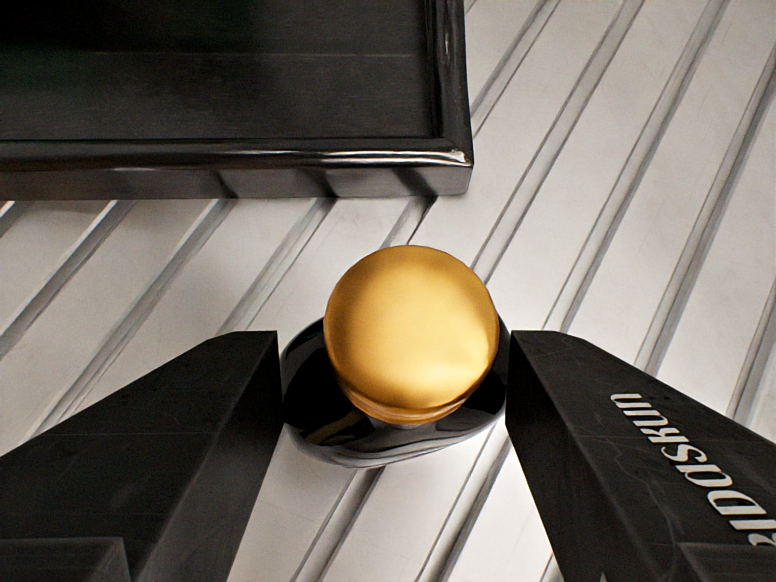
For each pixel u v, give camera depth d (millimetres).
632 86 280
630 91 279
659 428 81
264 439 110
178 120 262
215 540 80
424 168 233
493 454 229
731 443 78
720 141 269
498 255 260
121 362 228
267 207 254
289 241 252
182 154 229
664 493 67
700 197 258
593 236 264
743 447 77
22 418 220
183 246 250
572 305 249
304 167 231
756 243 250
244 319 248
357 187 247
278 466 215
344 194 253
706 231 261
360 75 272
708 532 61
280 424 125
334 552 206
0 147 229
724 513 63
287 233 249
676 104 277
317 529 207
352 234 250
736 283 243
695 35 307
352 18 284
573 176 261
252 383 101
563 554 84
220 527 82
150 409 89
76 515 65
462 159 232
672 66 284
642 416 85
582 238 250
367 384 87
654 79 281
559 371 100
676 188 260
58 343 231
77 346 230
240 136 259
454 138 233
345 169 232
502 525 208
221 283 241
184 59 274
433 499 211
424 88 270
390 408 86
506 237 263
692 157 266
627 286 242
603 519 68
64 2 286
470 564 204
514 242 249
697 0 300
